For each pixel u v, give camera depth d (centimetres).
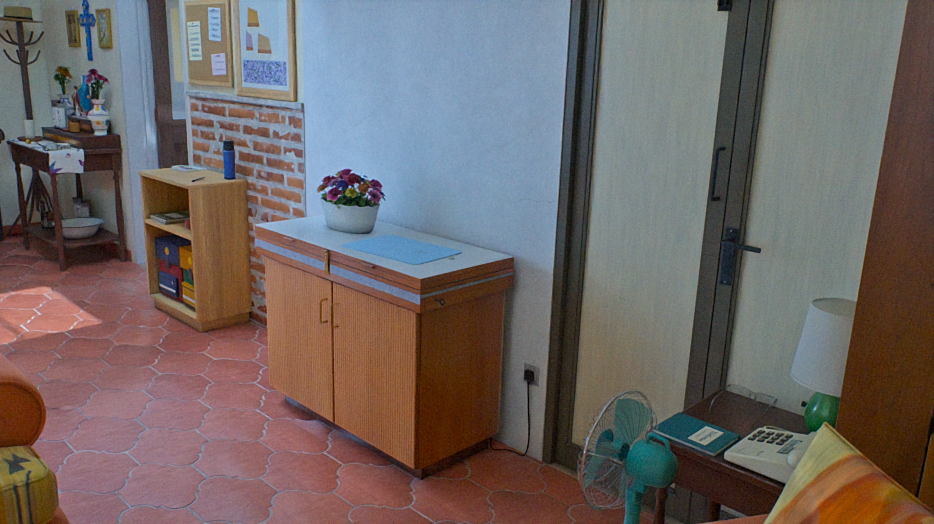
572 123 263.2
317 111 366.2
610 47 252.5
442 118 306.9
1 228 601.8
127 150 531.7
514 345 298.8
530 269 286.7
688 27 232.3
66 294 480.0
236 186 418.8
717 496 196.1
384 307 271.8
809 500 120.8
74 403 334.5
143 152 537.6
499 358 296.2
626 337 266.5
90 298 473.9
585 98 260.8
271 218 410.2
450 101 302.3
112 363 377.9
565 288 279.8
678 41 235.3
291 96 376.0
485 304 283.8
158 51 526.5
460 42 293.4
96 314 446.0
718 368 241.6
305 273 304.3
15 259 553.8
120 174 547.2
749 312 233.0
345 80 347.2
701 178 237.1
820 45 206.6
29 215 598.8
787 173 218.3
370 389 285.6
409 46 313.8
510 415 306.5
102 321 435.0
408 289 257.6
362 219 309.0
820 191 212.7
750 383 236.5
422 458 276.3
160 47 527.0
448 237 315.6
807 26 208.2
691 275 244.9
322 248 289.9
